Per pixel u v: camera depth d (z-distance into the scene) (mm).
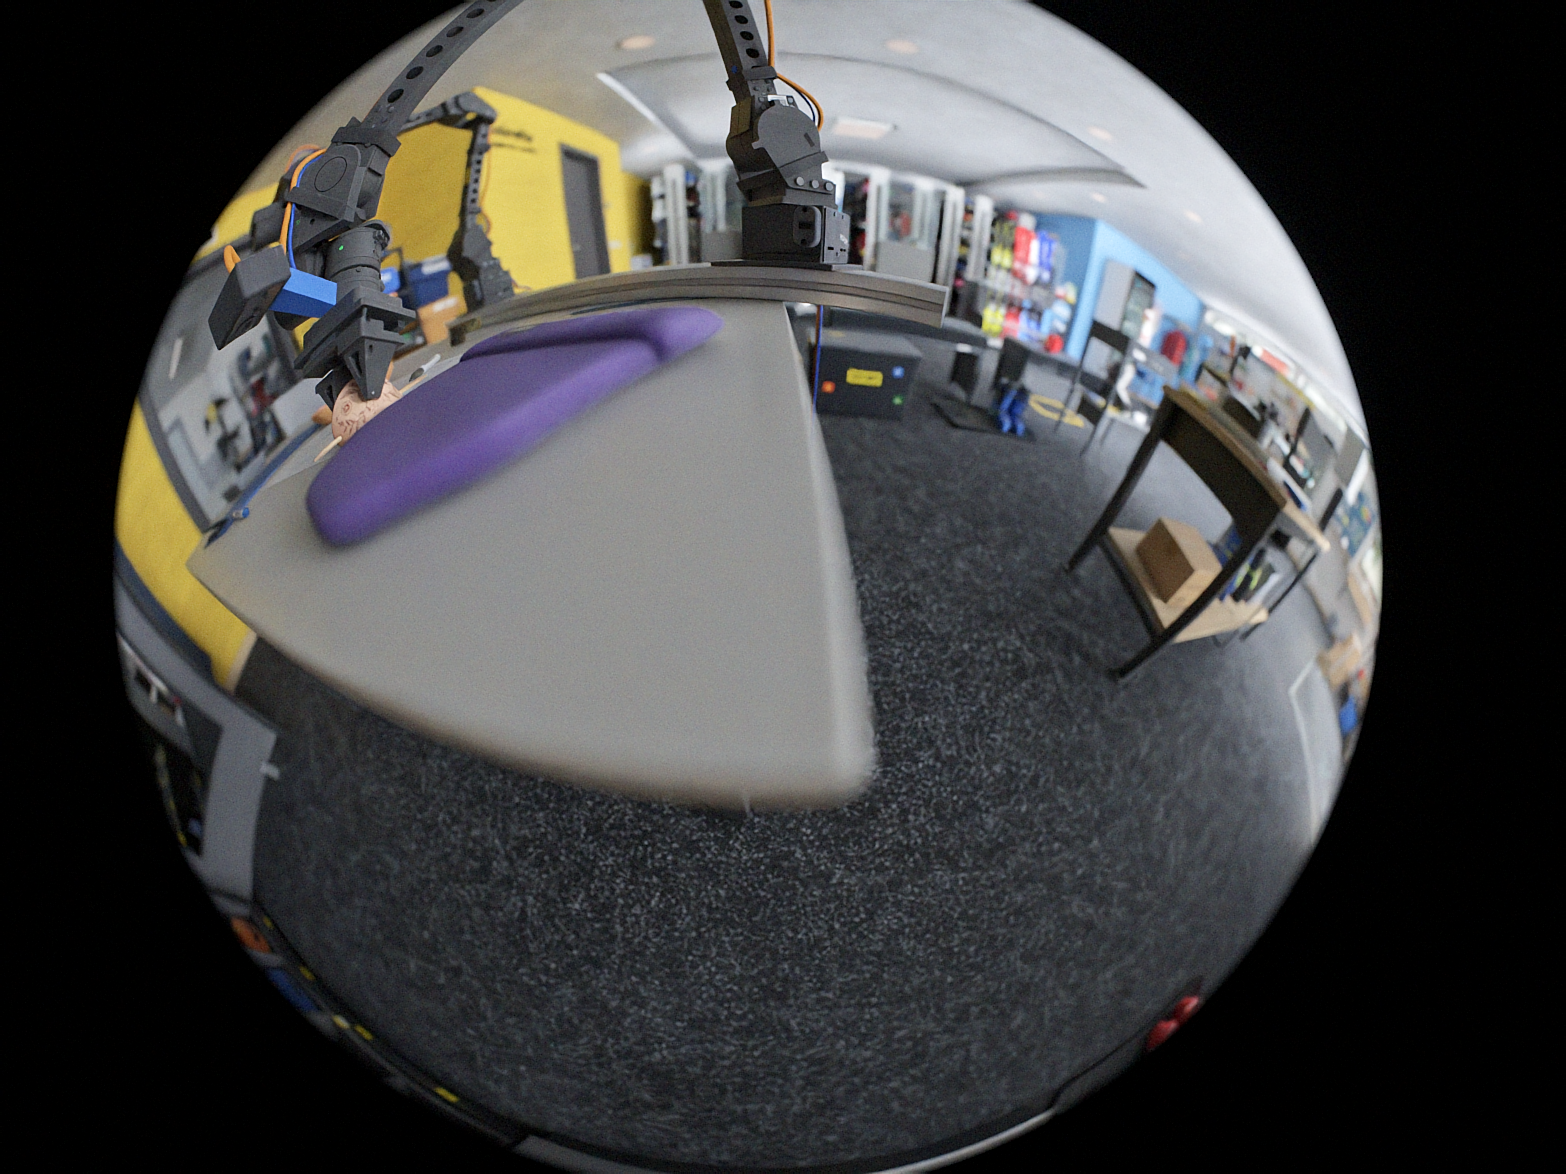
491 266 498
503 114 724
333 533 78
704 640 66
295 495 134
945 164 2554
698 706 57
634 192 3928
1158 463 1800
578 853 552
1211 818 304
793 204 258
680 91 1312
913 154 2519
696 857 567
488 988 279
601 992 342
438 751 656
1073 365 1553
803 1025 307
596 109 1237
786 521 87
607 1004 323
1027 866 469
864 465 1421
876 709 770
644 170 3438
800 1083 191
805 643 65
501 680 59
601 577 76
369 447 107
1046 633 867
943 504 1258
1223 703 535
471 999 239
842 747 52
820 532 84
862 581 1021
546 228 1794
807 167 218
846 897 500
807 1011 331
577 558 80
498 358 168
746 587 74
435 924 352
